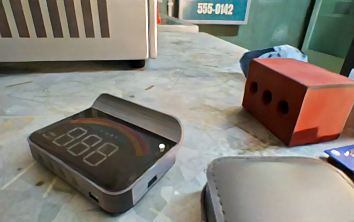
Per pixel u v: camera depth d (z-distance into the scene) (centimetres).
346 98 15.9
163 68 35.0
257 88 21.5
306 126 16.2
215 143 16.9
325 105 15.7
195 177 13.6
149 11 29.7
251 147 16.6
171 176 13.6
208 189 9.9
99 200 10.8
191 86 28.1
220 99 24.7
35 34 27.7
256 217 8.1
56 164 12.3
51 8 26.8
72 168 11.5
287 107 17.8
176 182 13.1
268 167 10.6
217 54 46.1
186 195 12.3
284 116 16.9
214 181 10.0
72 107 21.5
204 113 21.4
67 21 27.9
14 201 11.5
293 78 15.8
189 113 21.3
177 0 151.0
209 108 22.5
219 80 30.7
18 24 26.7
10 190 12.1
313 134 16.7
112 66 34.9
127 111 16.5
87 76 30.0
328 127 16.8
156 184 12.9
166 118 14.8
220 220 8.2
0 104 21.4
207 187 10.1
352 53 124.7
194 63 38.6
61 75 29.9
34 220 10.6
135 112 16.1
